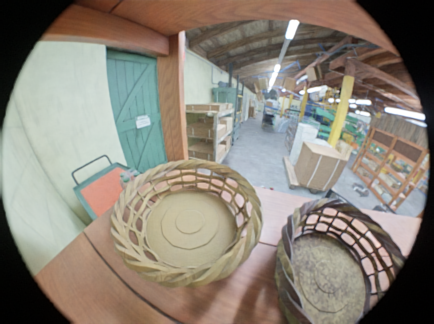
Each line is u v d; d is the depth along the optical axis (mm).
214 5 87
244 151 3299
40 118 390
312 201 129
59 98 490
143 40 125
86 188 681
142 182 168
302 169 1835
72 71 502
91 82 701
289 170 2254
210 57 2438
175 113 247
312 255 110
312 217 172
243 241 95
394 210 971
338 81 3098
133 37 109
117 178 832
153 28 126
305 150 1824
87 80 658
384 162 1331
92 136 877
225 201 204
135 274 97
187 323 61
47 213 236
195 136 2311
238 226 158
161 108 254
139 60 1233
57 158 584
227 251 127
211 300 84
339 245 111
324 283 75
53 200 393
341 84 3442
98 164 994
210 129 2141
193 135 2335
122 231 94
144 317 58
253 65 4013
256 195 142
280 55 2675
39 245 99
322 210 134
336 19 54
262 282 98
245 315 68
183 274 69
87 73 630
